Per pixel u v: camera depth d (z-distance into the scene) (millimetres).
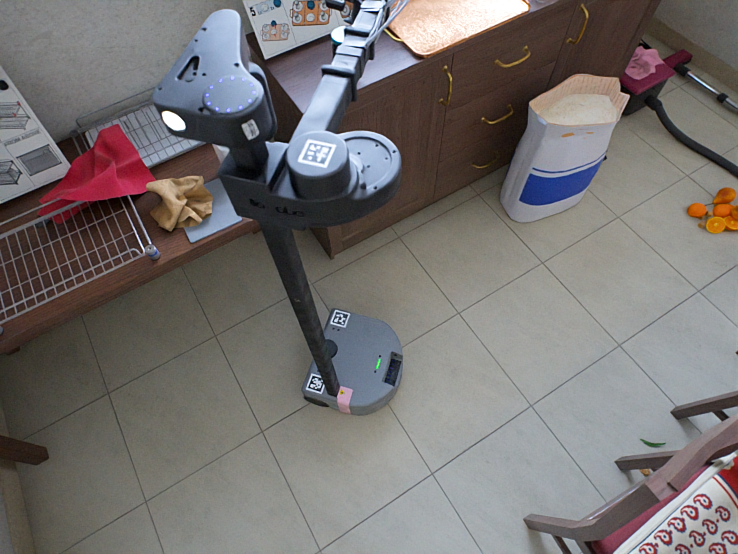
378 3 870
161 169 1379
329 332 1756
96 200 1291
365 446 1713
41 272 1223
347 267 2072
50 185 1363
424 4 1546
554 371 1823
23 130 1266
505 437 1712
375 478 1660
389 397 1713
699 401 1611
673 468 840
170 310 1999
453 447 1701
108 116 1476
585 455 1675
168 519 1619
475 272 2040
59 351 1926
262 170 636
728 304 1933
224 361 1883
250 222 1287
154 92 562
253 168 630
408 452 1698
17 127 1257
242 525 1603
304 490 1649
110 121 1461
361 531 1583
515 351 1866
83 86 1370
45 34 1225
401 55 1435
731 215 2078
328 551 1558
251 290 2033
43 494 1669
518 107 1925
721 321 1899
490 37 1520
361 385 1657
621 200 2198
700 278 1993
